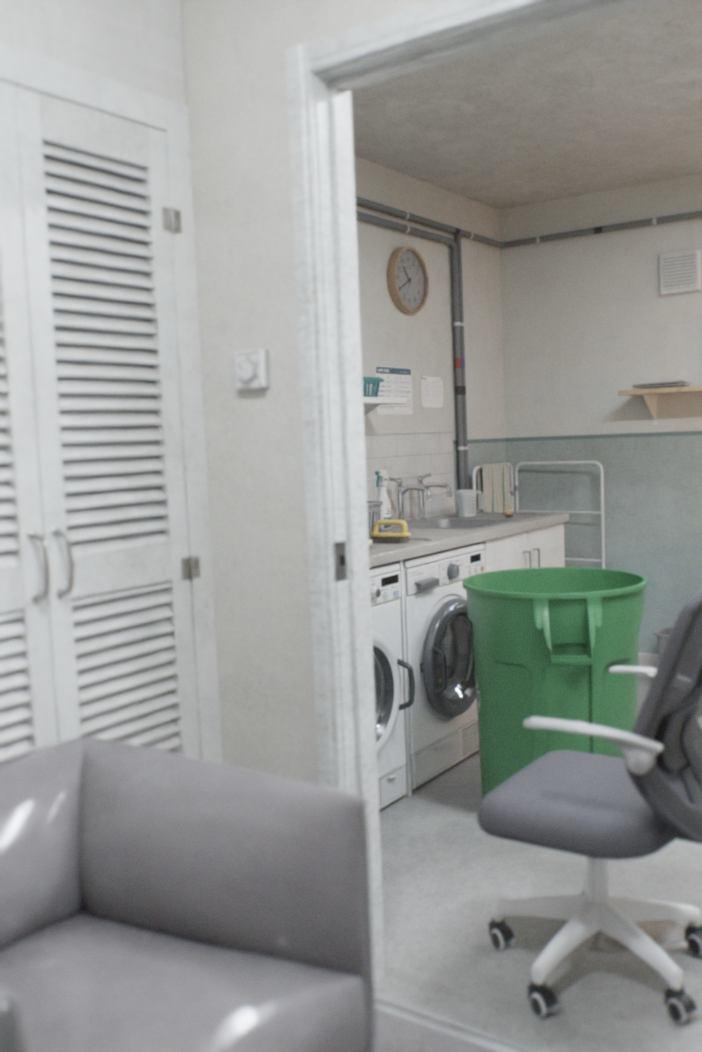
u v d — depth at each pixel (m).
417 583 3.475
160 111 2.176
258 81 2.123
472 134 3.935
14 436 1.887
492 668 3.217
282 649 2.243
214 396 2.287
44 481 1.947
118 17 2.082
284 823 1.553
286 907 1.534
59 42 1.958
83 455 2.031
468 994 2.234
